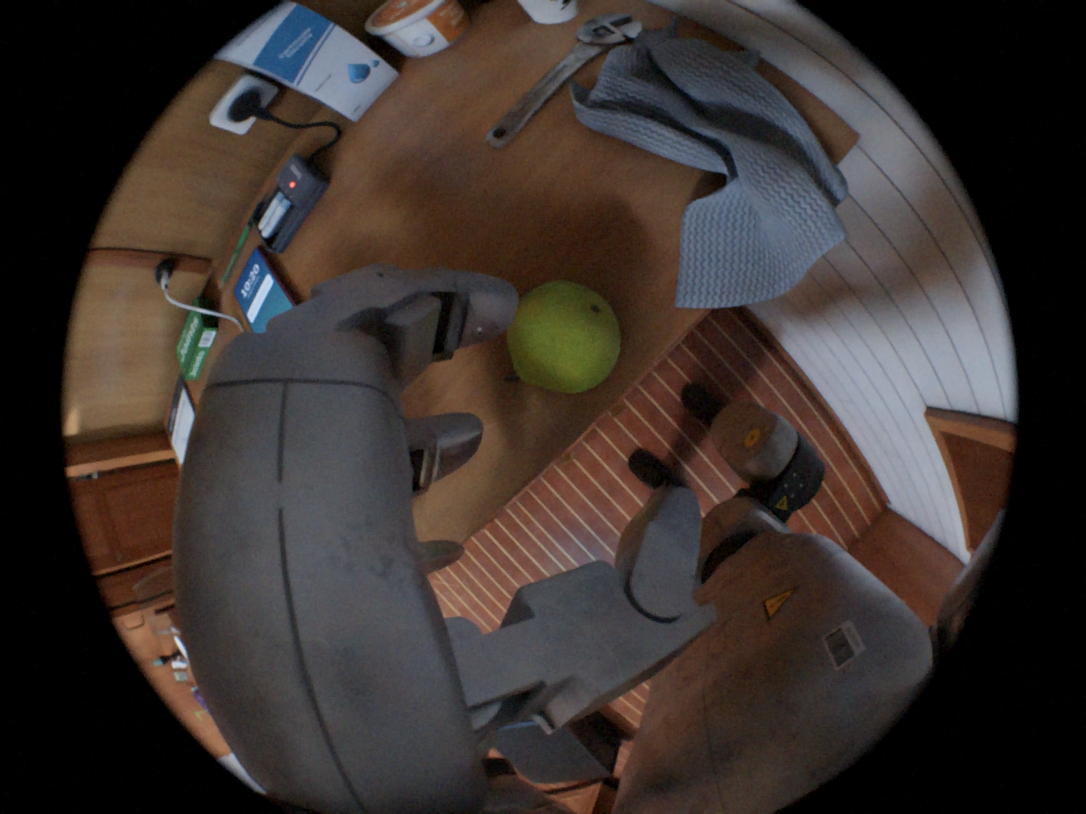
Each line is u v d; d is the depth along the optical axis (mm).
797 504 416
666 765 136
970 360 240
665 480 1093
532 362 235
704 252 261
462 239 313
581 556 1234
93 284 195
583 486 1220
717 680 166
